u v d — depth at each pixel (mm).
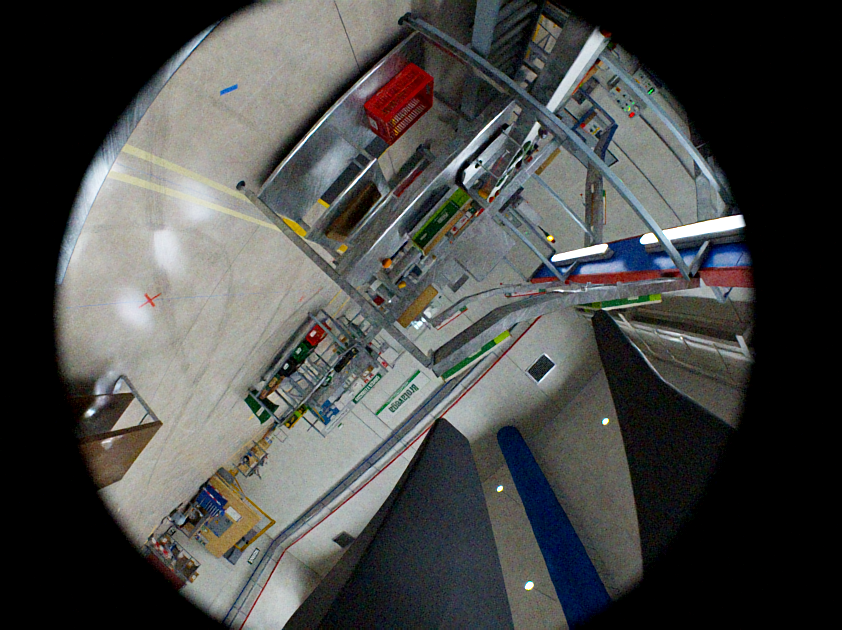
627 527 6244
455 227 3324
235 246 1822
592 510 7716
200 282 1757
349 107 1420
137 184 892
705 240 1265
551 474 10500
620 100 3378
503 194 1359
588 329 12611
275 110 1220
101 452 1083
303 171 1578
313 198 1908
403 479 71
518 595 7158
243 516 8622
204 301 1951
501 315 1502
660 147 3593
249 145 1271
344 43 1160
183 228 1303
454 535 66
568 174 6388
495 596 60
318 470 14555
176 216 1205
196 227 1383
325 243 1726
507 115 1394
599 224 2956
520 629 6027
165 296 1528
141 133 754
